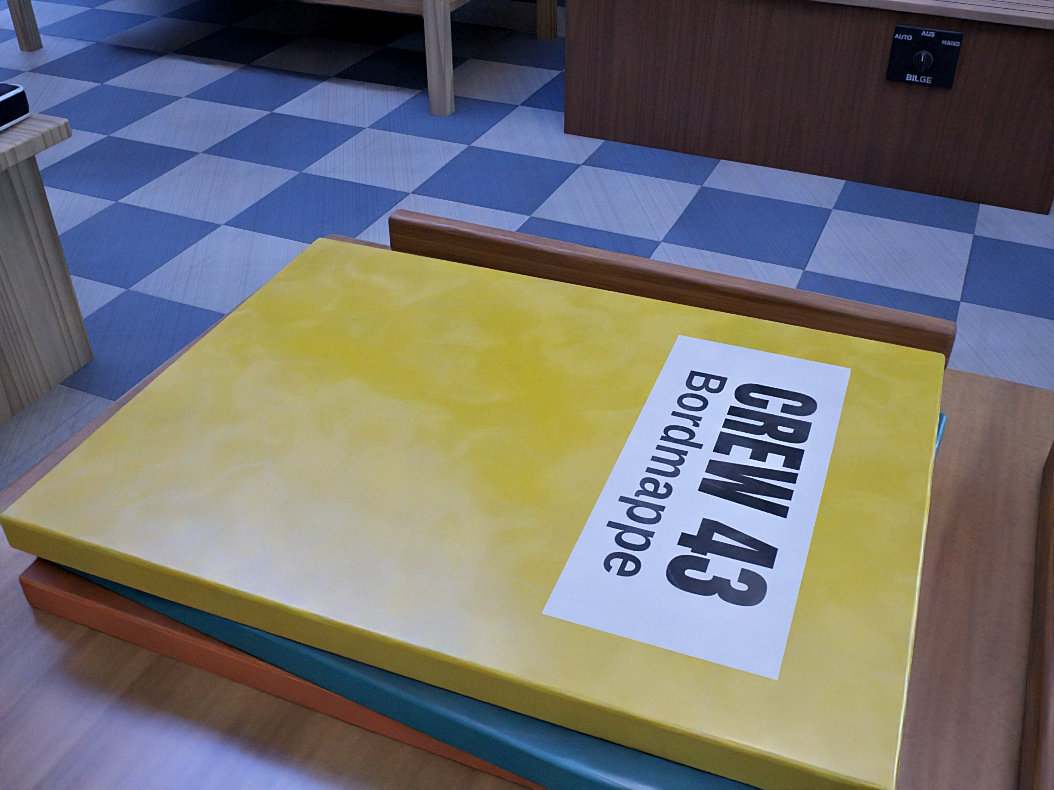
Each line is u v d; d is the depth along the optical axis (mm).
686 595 324
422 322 454
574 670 301
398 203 2343
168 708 348
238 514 355
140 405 406
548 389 413
